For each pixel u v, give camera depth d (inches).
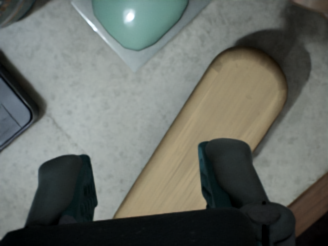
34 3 13.37
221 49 13.20
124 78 13.53
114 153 13.91
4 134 13.49
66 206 5.76
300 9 12.87
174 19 12.45
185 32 13.19
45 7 13.36
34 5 13.38
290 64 13.13
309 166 13.55
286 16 12.93
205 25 13.12
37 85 13.74
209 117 11.93
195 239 2.90
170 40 13.26
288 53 13.08
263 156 13.60
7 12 11.81
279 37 13.03
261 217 5.24
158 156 12.23
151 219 3.08
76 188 6.04
